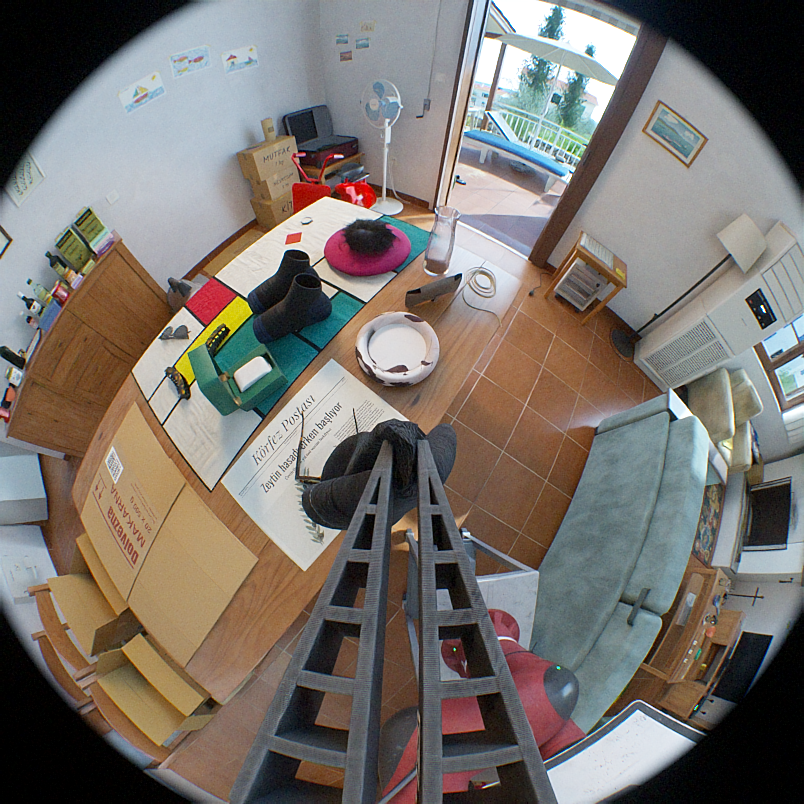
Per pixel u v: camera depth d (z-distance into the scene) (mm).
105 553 333
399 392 570
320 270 681
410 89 990
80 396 823
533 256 1780
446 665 410
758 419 868
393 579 1056
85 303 656
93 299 700
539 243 1645
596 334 1645
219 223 1507
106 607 338
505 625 443
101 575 338
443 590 484
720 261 590
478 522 1171
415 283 682
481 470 1260
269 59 573
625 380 1530
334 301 643
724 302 674
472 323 648
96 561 356
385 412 553
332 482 120
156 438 485
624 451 968
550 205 2361
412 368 569
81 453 907
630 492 789
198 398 530
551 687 156
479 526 1164
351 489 108
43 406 533
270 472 492
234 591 387
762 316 448
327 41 623
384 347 582
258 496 473
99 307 764
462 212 2027
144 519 400
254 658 335
